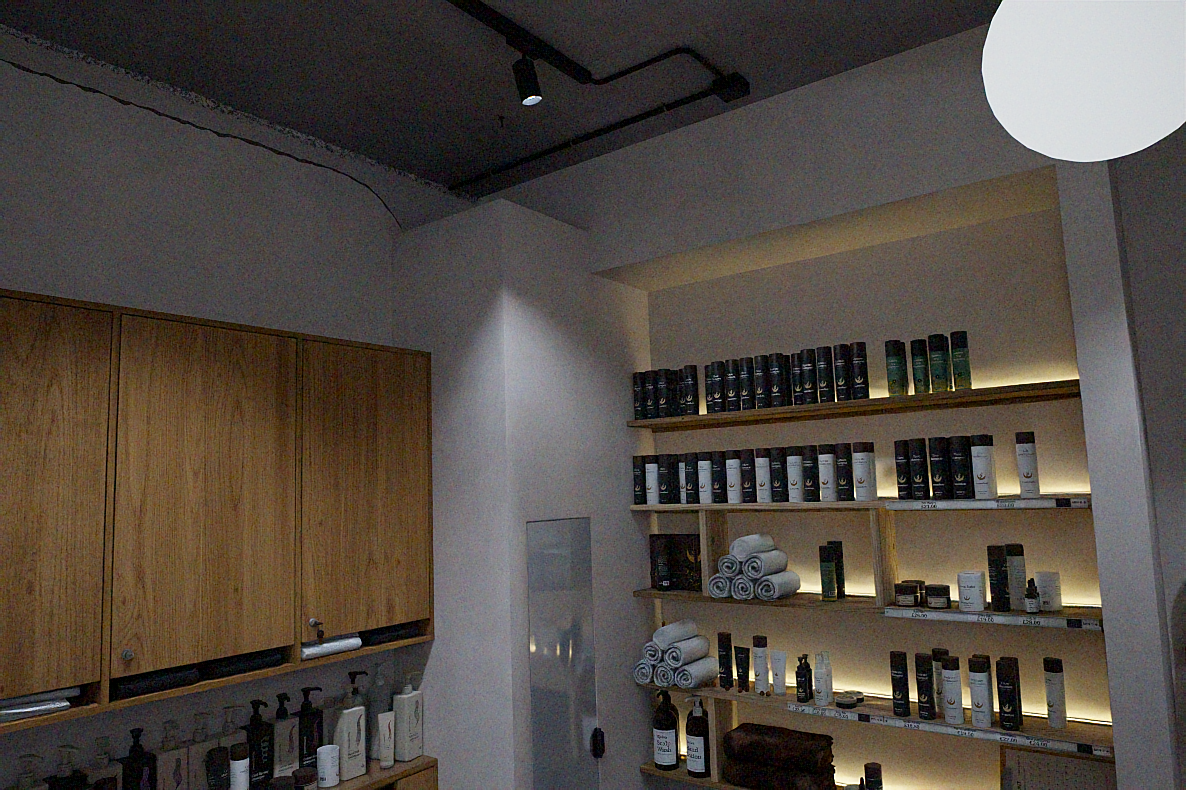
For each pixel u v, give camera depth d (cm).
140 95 234.7
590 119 275.3
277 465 232.2
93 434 193.2
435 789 265.8
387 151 295.4
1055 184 224.5
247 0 201.1
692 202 278.9
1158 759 186.0
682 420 298.7
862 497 256.2
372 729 269.1
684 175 281.8
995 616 228.4
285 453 234.7
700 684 290.8
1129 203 253.2
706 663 295.3
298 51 225.8
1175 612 238.0
